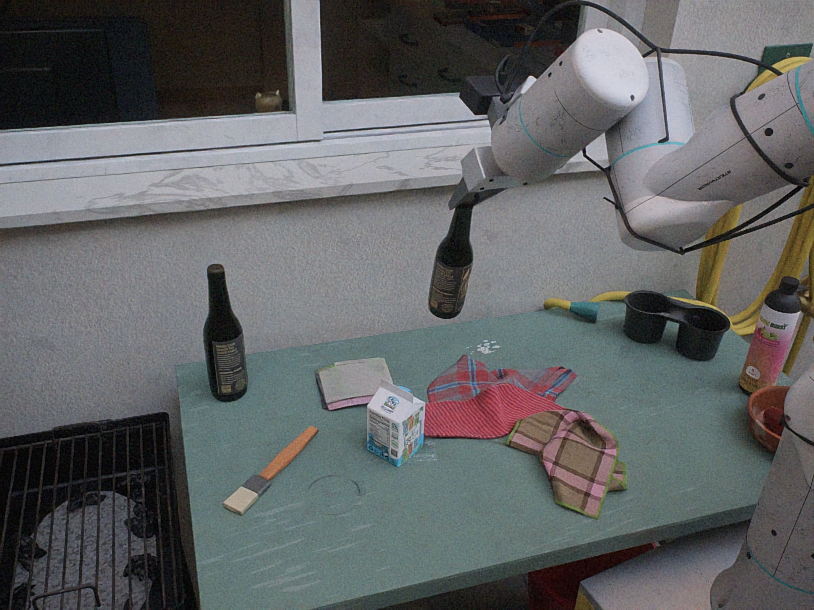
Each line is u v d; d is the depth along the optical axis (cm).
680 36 133.4
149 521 124.1
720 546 114.8
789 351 184.4
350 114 137.8
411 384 131.2
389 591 96.7
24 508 128.0
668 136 87.4
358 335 145.5
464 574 99.3
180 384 129.5
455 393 127.2
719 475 114.9
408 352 138.9
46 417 135.0
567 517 107.2
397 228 136.2
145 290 128.2
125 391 136.9
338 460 115.3
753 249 164.1
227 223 126.4
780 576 94.8
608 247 152.3
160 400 140.0
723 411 127.4
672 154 85.7
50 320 126.1
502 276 148.3
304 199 125.0
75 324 127.7
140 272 126.4
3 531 111.5
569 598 181.7
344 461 115.2
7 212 113.7
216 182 124.9
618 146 91.0
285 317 138.8
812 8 138.3
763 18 136.4
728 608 103.0
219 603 94.2
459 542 103.0
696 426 124.1
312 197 125.2
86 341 129.8
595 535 104.6
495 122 104.3
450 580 99.0
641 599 106.6
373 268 139.0
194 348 136.6
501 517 106.8
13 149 120.9
